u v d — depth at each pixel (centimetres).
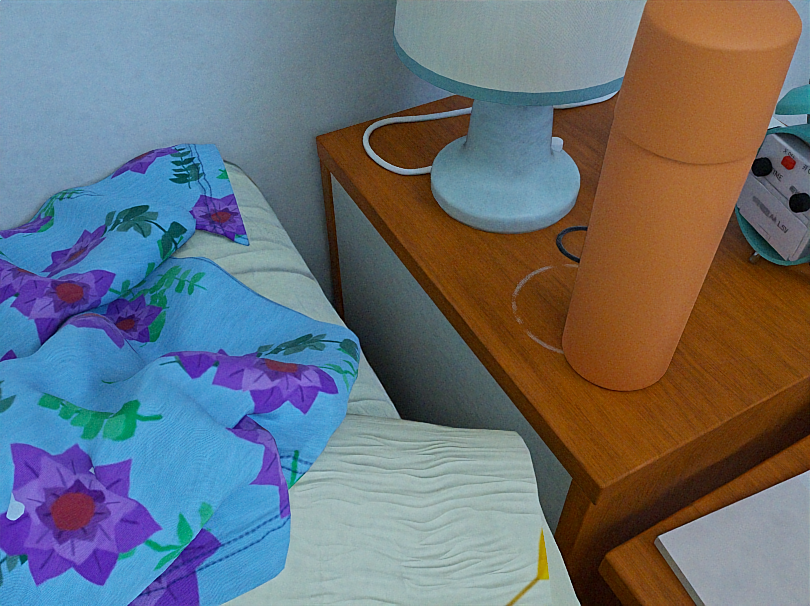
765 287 50.9
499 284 51.3
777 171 48.1
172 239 47.8
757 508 43.7
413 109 67.3
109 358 35.4
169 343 42.7
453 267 52.6
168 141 59.8
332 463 32.8
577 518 44.2
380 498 31.7
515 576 30.1
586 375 44.7
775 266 52.3
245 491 29.8
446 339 54.1
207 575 29.4
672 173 32.9
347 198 63.4
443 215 56.6
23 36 49.5
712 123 30.7
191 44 55.4
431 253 53.6
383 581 30.0
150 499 27.4
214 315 42.8
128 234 45.7
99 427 28.2
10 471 26.0
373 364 75.3
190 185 53.7
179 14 53.6
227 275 44.5
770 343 47.3
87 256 45.0
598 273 39.5
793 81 98.7
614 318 40.3
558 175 55.9
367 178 60.0
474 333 48.4
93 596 26.9
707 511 44.6
